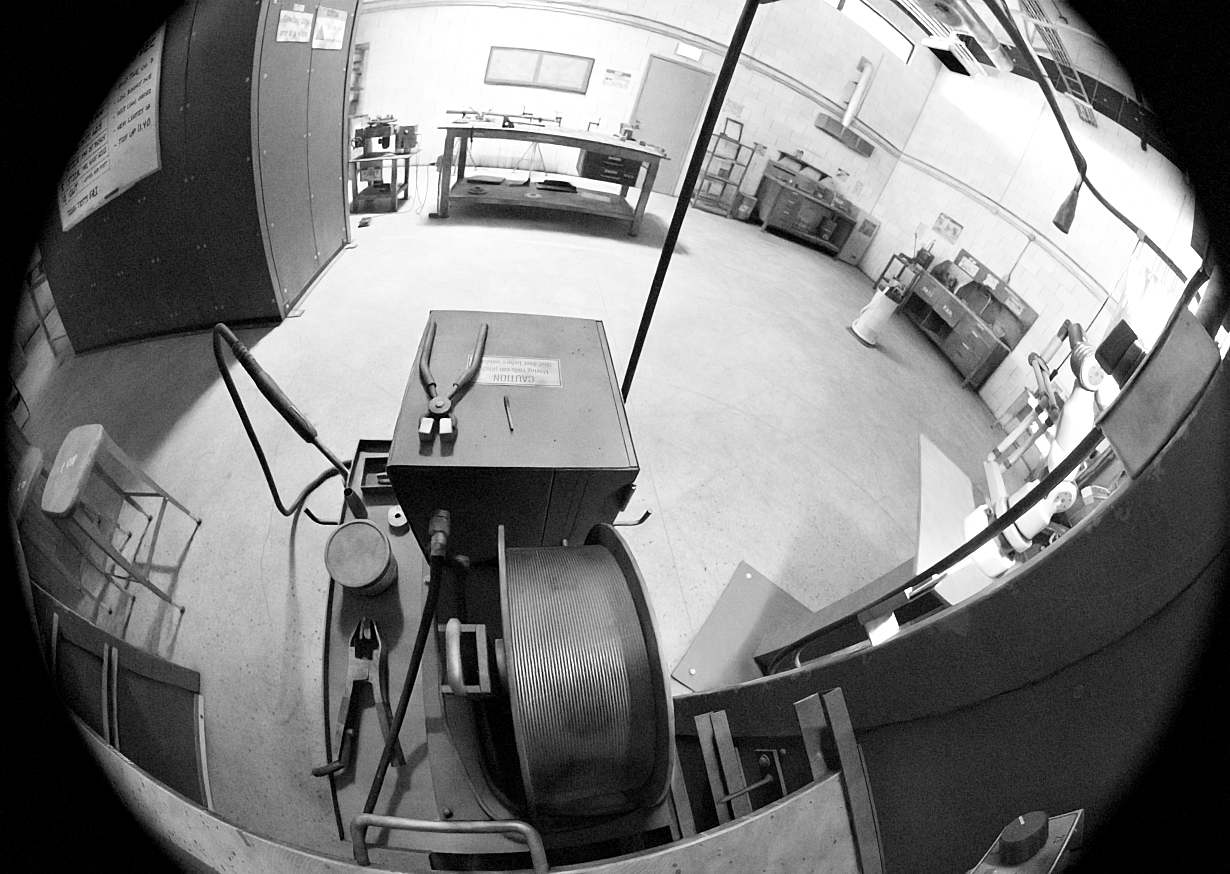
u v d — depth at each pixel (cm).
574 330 50.2
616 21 287.1
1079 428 29.5
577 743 20.2
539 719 20.0
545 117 366.3
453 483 34.2
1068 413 31.4
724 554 139.2
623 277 267.1
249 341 138.4
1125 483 8.1
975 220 356.2
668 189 510.4
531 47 302.8
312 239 166.6
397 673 39.5
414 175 364.5
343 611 42.0
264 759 46.6
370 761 29.9
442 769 31.6
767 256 426.4
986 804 8.7
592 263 271.1
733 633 117.4
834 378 258.6
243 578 78.5
